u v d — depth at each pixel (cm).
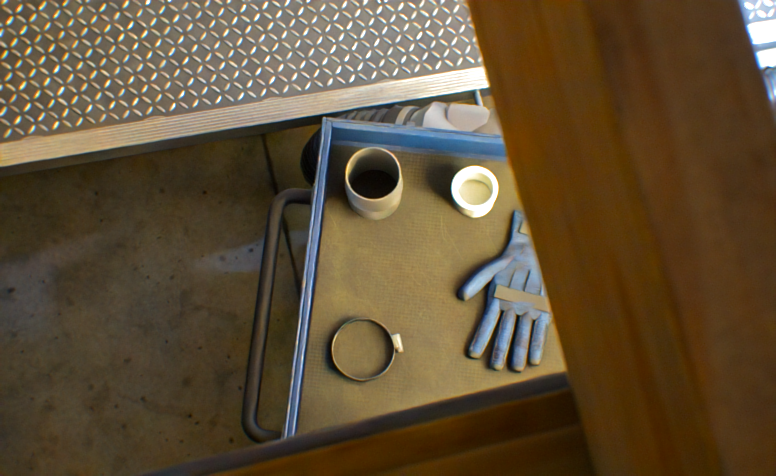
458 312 253.0
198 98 286.6
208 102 286.5
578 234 48.1
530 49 48.8
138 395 309.1
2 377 310.4
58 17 286.4
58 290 314.2
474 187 257.2
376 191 257.9
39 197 318.7
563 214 49.9
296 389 242.2
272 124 288.4
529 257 253.5
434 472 56.2
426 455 56.5
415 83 294.0
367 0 297.2
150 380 309.8
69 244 316.4
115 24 287.7
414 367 251.1
